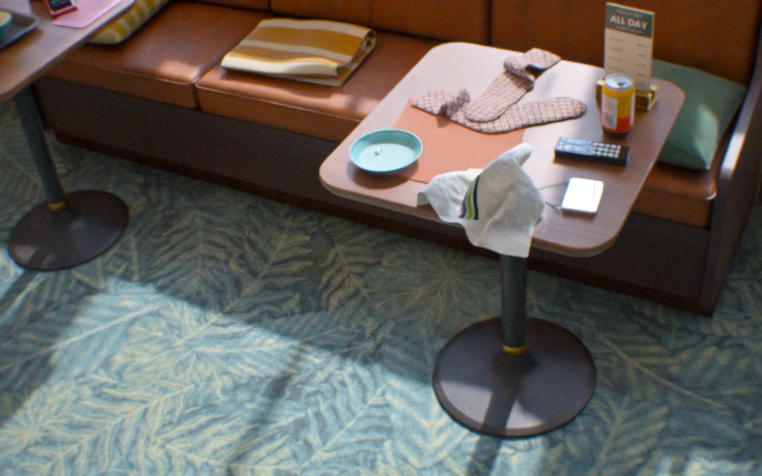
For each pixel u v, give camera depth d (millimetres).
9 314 2880
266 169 3051
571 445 2312
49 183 3033
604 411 2381
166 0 3334
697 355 2488
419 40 3006
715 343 2513
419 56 2920
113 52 3165
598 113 2068
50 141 3633
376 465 2327
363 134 2090
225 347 2689
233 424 2469
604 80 2104
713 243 2354
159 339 2738
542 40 2779
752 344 2494
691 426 2311
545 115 2064
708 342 2519
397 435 2393
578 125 2040
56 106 3414
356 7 3037
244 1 3248
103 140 3391
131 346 2725
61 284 2967
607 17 2008
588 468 2253
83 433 2485
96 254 3051
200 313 2806
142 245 3079
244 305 2815
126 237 3119
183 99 3022
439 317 2701
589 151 1931
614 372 2477
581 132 2019
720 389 2390
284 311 2780
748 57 2505
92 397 2584
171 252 3037
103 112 3295
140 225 3162
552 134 2023
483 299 2738
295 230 3061
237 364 2634
